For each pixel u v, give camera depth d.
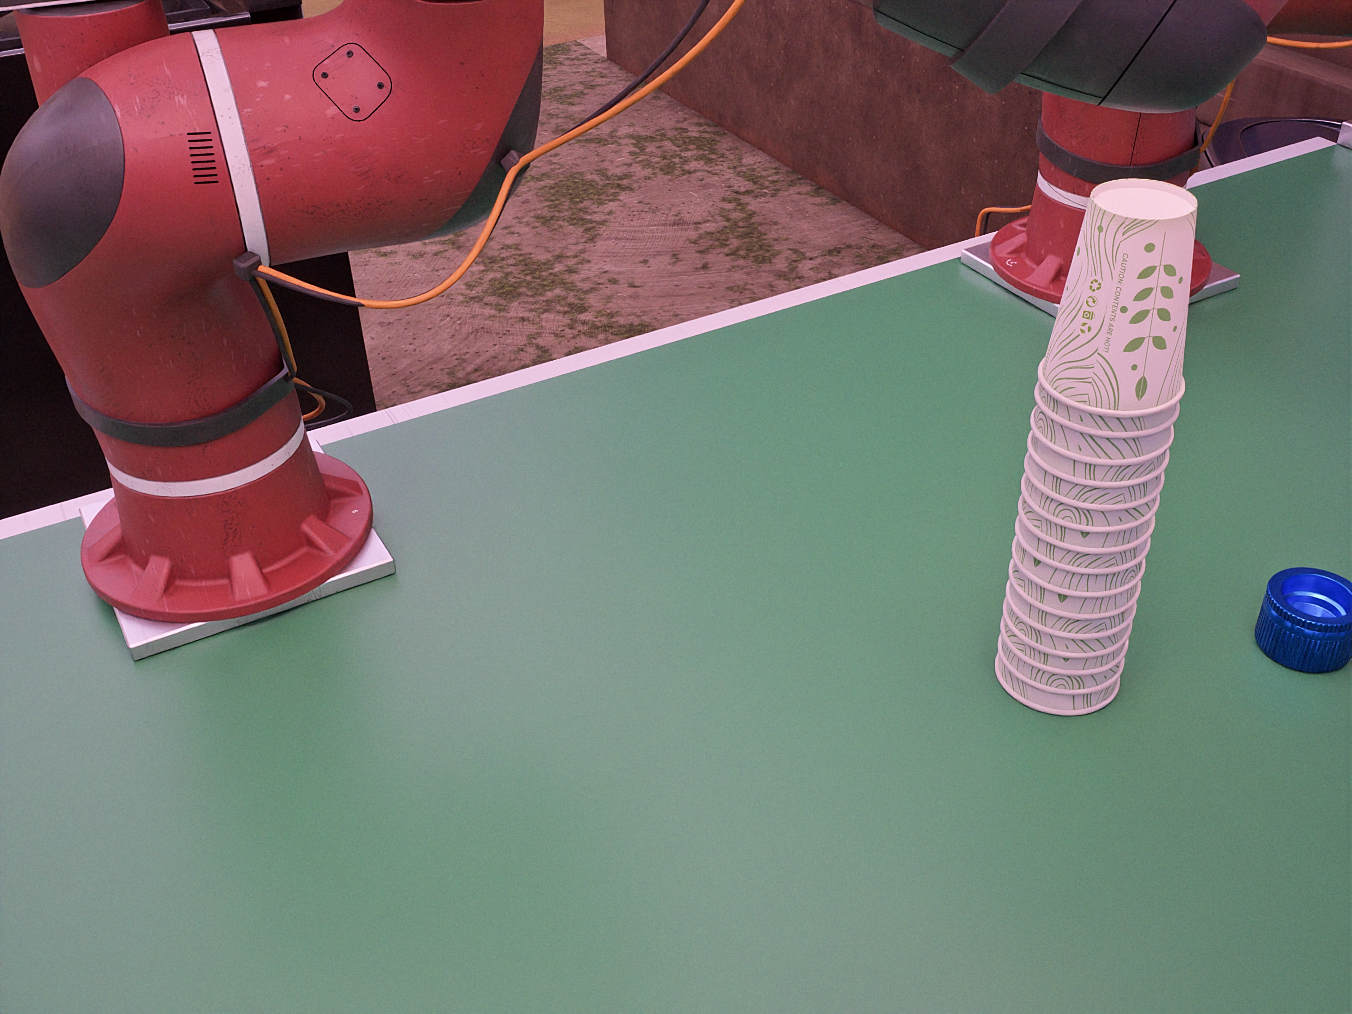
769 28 3.496
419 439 1.175
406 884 0.795
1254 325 1.296
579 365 1.276
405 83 0.774
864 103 3.240
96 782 0.866
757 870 0.796
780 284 3.078
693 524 1.067
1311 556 1.016
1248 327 1.293
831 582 1.006
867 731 0.883
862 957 0.747
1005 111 2.826
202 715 0.911
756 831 0.819
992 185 2.930
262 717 0.908
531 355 2.849
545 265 3.186
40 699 0.928
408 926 0.771
